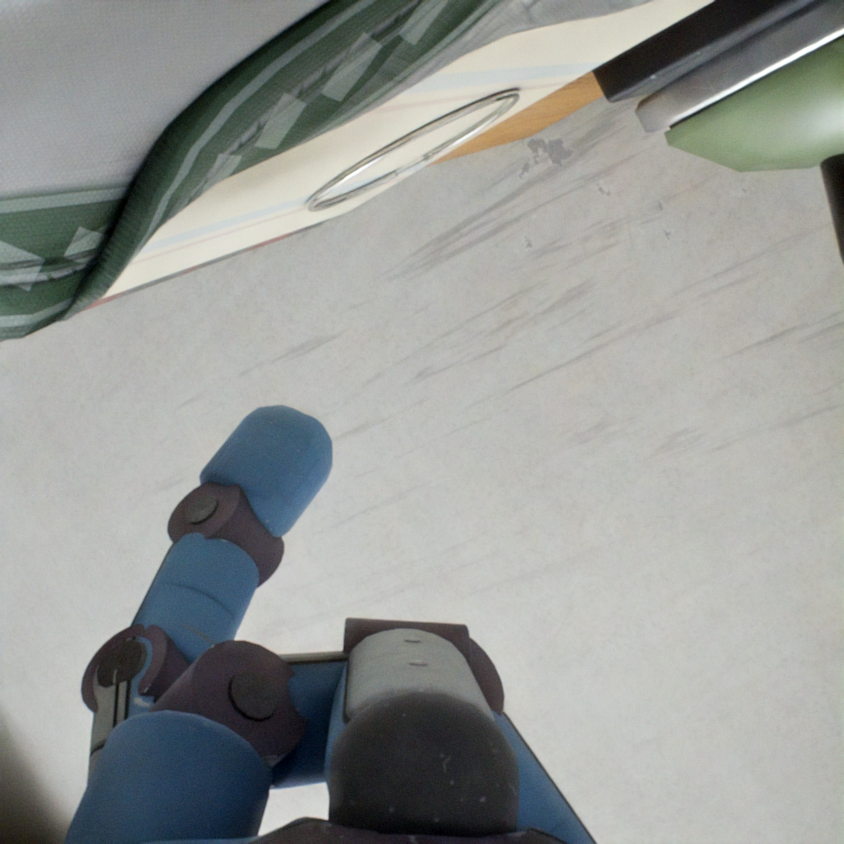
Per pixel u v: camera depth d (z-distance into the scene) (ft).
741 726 2.222
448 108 0.766
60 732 3.097
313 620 2.570
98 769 0.379
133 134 0.346
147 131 0.350
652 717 2.299
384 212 2.148
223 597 0.595
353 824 0.304
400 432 2.303
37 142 0.311
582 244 2.015
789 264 1.880
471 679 0.398
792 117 1.286
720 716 2.234
